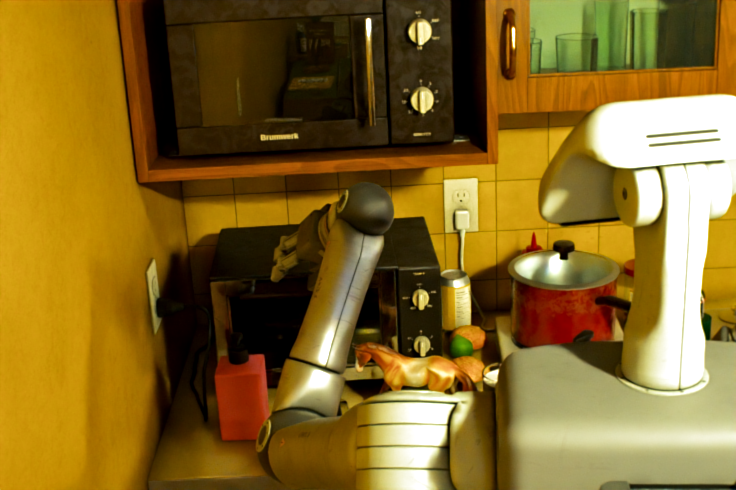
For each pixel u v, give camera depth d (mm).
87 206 1437
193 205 2195
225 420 1801
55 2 1322
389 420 970
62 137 1330
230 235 2078
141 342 1732
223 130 1745
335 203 1382
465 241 2226
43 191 1241
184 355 2122
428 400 976
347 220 1351
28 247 1175
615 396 901
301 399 1297
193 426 1871
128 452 1599
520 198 2194
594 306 1876
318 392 1300
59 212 1303
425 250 1942
